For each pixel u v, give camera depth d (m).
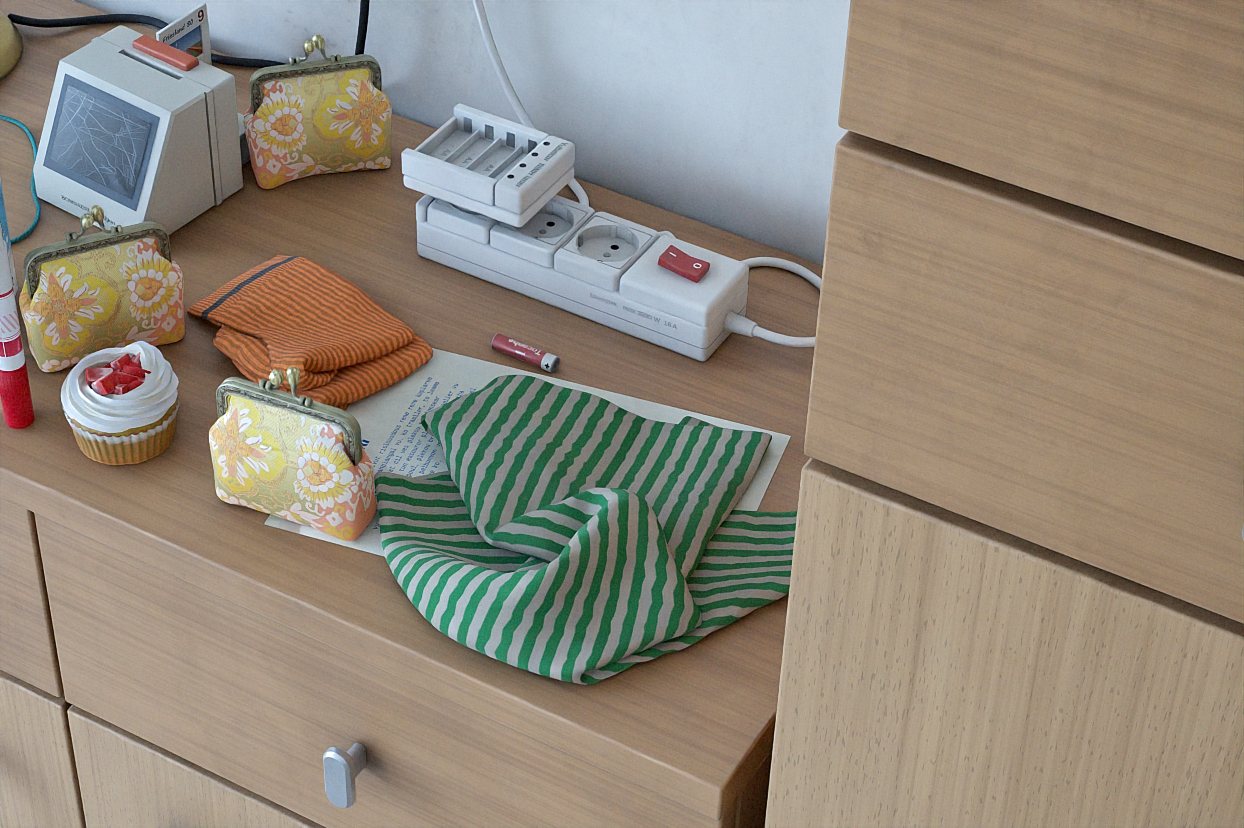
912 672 1.112
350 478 1.318
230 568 1.331
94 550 1.397
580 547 1.278
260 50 1.730
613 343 1.491
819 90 1.502
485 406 1.413
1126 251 0.925
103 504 1.367
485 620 1.273
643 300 1.473
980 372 0.994
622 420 1.428
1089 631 1.043
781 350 1.491
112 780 1.533
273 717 1.400
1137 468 0.981
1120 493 0.992
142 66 1.551
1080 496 1.004
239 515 1.364
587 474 1.377
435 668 1.285
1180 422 0.957
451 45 1.635
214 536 1.350
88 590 1.424
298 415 1.317
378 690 1.333
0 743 1.579
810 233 1.569
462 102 1.659
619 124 1.599
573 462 1.382
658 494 1.372
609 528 1.293
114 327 1.445
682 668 1.284
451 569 1.288
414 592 1.303
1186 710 1.040
